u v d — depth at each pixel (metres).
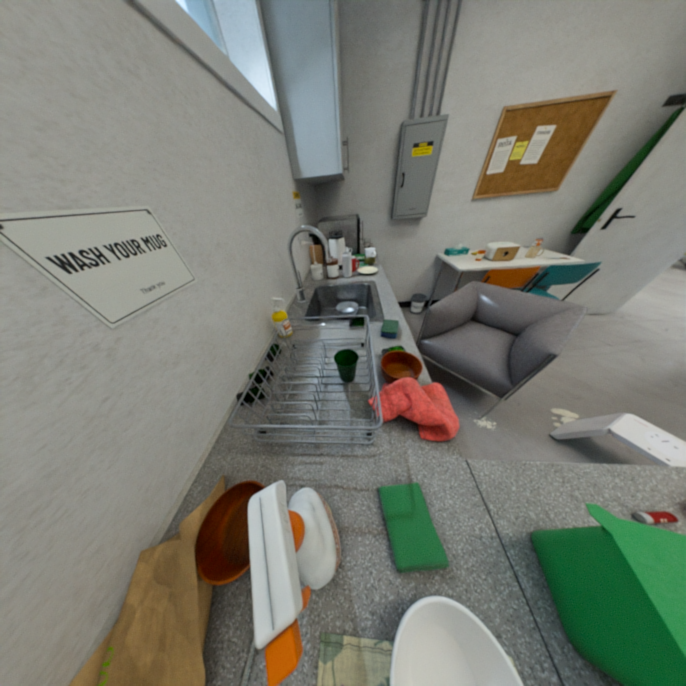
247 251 0.618
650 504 0.300
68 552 0.224
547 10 1.106
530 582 0.253
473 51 1.212
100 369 0.255
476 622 0.197
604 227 1.555
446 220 1.877
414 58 1.240
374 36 1.192
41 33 0.212
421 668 0.208
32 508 0.200
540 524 0.293
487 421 1.297
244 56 0.768
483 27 1.153
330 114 0.934
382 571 0.271
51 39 0.219
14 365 0.191
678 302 2.179
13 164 0.193
